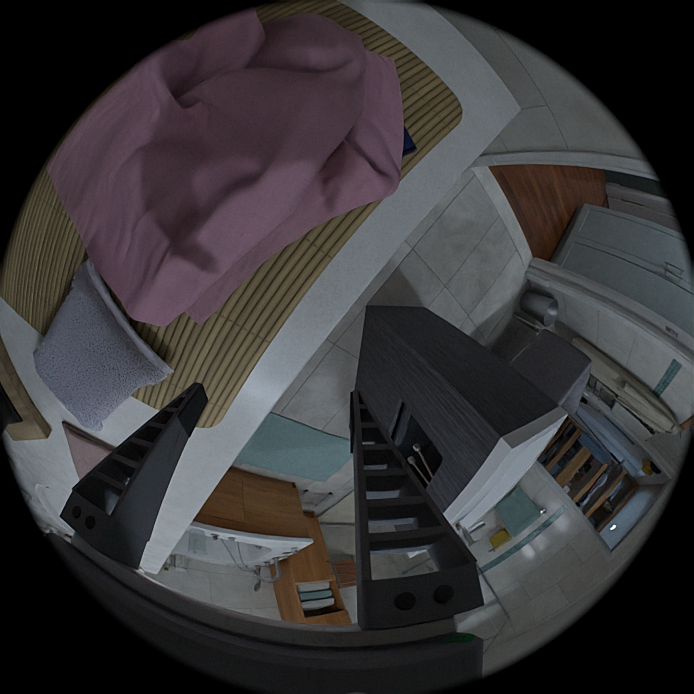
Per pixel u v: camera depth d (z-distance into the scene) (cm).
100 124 5.3
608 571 53.1
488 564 151.6
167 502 25.3
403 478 6.3
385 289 115.3
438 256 114.6
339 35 5.7
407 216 17.4
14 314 7.4
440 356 77.0
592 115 19.2
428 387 72.8
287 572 130.9
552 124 35.3
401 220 17.5
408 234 18.3
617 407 111.2
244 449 136.8
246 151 9.7
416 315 111.9
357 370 132.8
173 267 11.3
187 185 9.9
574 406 122.7
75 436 14.7
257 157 9.6
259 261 15.3
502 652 57.0
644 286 67.0
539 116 36.5
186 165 9.4
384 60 9.1
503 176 99.6
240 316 17.1
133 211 9.5
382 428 7.9
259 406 21.9
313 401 134.9
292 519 134.5
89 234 9.3
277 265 16.2
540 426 47.9
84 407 12.4
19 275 6.5
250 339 18.2
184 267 11.7
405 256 109.8
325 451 158.4
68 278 9.9
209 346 17.3
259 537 106.0
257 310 17.3
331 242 16.5
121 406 17.0
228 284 15.2
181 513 27.4
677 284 42.4
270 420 131.5
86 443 15.7
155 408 18.0
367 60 8.6
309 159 9.5
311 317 19.3
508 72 27.8
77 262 9.9
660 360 53.4
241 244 12.3
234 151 9.9
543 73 19.2
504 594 116.5
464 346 86.6
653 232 57.5
